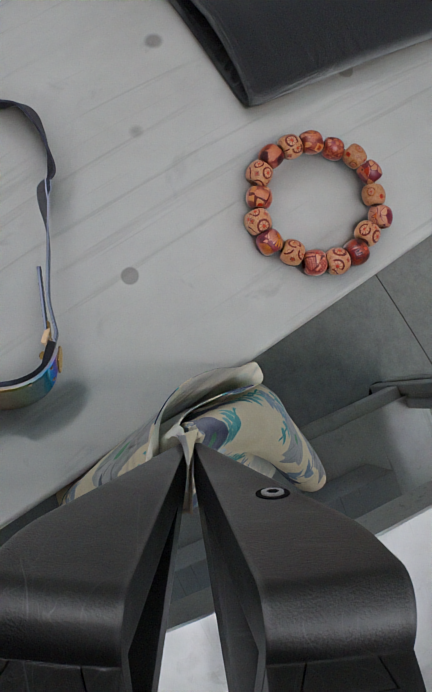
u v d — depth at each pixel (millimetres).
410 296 1068
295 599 68
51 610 67
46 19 278
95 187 273
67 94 275
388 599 68
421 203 290
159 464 123
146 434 182
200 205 278
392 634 67
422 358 1062
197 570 745
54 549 79
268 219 267
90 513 94
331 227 284
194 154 279
